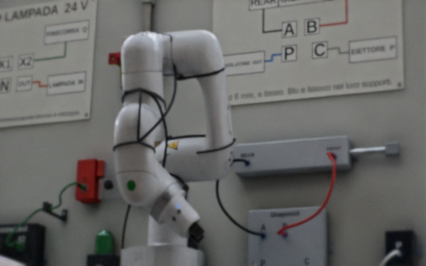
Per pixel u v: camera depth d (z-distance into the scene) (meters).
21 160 2.545
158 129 1.919
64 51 2.577
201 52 1.981
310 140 2.235
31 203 2.503
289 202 2.265
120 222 2.402
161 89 1.950
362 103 2.261
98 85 2.518
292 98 2.322
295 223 2.093
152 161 1.890
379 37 2.282
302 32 2.353
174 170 2.048
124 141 1.887
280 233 2.166
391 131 2.221
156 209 1.921
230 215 2.307
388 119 2.230
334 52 2.313
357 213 2.203
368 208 2.197
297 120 2.307
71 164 2.490
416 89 2.224
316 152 2.223
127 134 1.885
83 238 2.427
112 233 2.403
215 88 1.993
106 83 2.511
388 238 2.119
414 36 2.256
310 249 2.174
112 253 2.342
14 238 2.444
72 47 2.571
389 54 2.264
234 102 2.371
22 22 2.647
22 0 2.668
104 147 2.468
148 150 1.883
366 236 2.183
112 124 2.476
